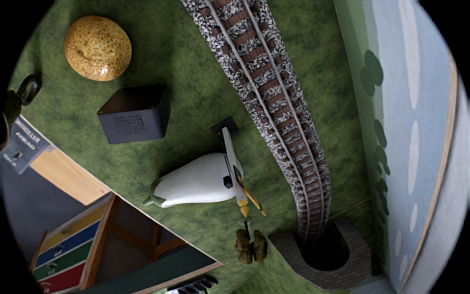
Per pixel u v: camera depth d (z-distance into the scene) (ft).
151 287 2.105
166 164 1.112
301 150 1.184
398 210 1.200
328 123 1.121
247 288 2.194
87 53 0.642
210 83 0.895
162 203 1.052
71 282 3.014
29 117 0.828
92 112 0.879
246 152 1.150
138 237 4.300
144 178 1.145
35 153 1.025
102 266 3.395
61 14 0.632
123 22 0.702
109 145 0.990
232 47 0.792
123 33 0.682
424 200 0.854
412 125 0.714
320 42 0.859
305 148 1.180
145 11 0.696
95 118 0.898
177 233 1.489
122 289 2.274
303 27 0.813
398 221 1.274
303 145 1.170
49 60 0.717
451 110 0.500
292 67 0.907
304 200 1.467
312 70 0.930
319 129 1.135
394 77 0.679
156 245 4.609
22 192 4.308
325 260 1.908
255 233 1.359
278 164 1.241
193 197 0.984
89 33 0.614
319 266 1.997
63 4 0.612
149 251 4.372
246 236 1.375
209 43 0.797
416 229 1.053
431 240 1.090
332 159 1.290
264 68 0.878
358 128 1.176
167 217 1.368
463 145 0.587
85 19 0.615
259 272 2.042
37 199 4.508
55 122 0.870
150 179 1.155
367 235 2.053
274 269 1.795
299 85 0.963
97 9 0.658
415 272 1.551
